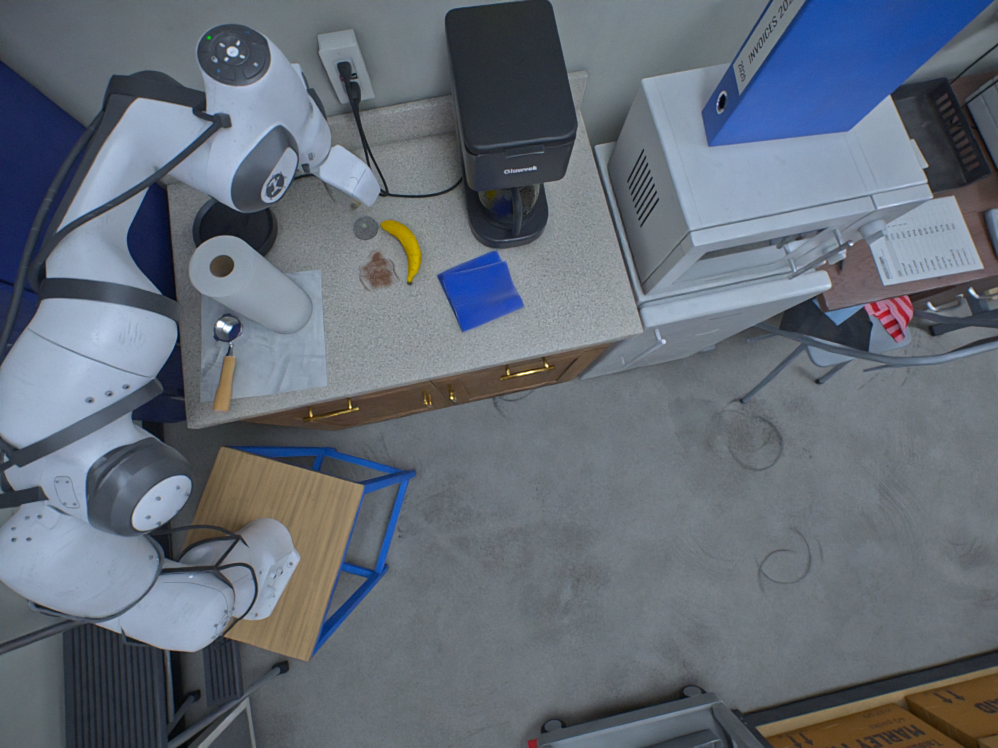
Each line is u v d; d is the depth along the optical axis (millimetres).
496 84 660
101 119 466
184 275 953
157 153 463
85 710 1186
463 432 1792
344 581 1686
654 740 1463
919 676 1574
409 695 1613
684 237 788
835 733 1451
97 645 1216
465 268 948
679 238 799
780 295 1027
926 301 1527
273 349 922
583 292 948
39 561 454
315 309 938
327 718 1599
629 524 1727
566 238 971
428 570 1694
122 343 421
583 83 960
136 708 1187
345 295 945
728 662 1637
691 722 1474
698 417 1806
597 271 957
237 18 703
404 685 1619
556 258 962
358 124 798
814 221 765
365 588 1401
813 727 1497
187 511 1732
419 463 1768
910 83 1164
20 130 685
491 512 1734
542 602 1673
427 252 964
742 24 923
